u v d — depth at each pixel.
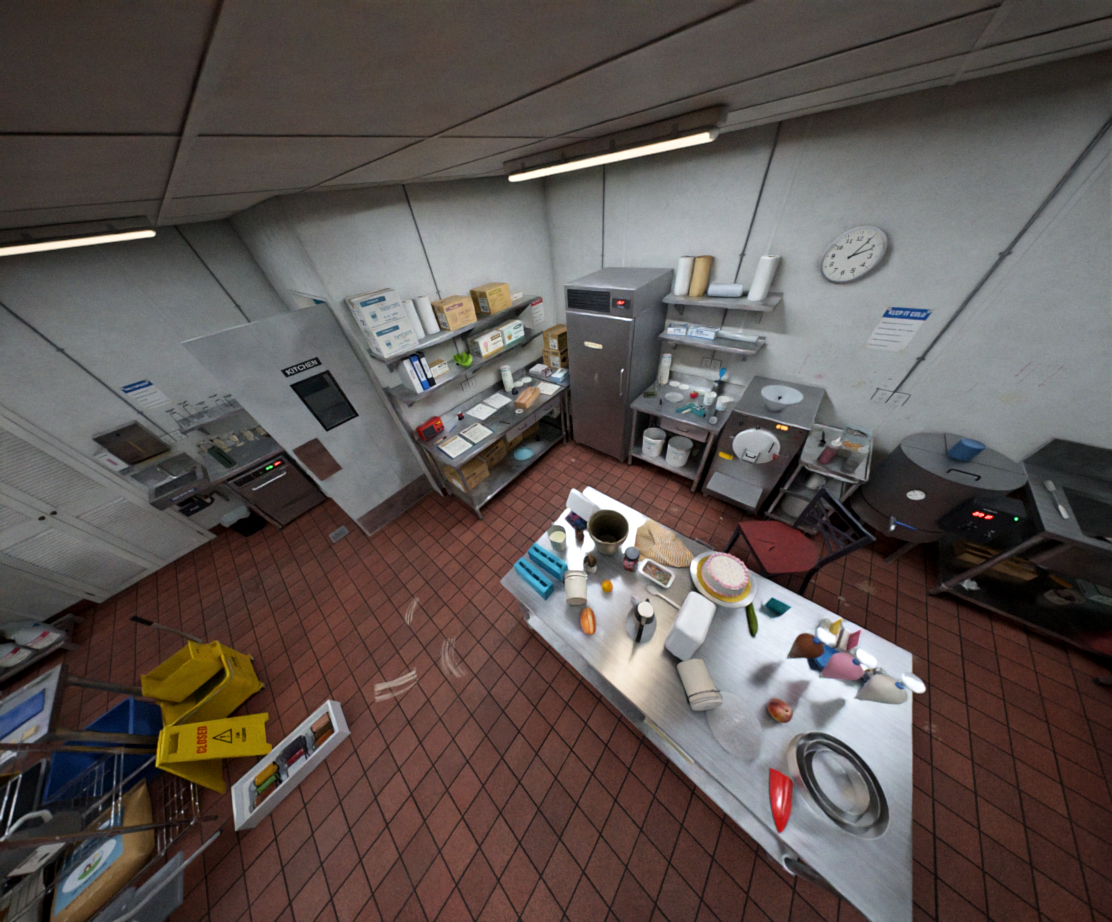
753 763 1.093
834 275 2.004
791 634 1.375
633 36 0.483
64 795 1.614
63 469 2.523
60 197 0.965
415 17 0.356
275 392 2.147
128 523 2.923
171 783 1.902
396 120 0.716
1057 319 1.589
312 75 0.452
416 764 1.837
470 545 2.983
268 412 2.161
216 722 1.843
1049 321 1.607
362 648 2.375
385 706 2.074
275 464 3.123
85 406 2.490
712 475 2.819
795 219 1.994
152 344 2.625
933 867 1.378
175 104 0.477
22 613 2.648
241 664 2.188
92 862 1.488
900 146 1.598
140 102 0.454
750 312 2.449
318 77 0.460
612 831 1.560
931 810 1.495
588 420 3.453
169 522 3.127
